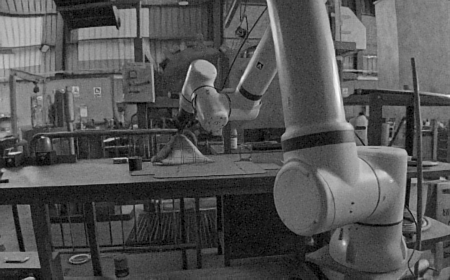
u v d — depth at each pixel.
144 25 9.510
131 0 3.228
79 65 9.373
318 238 1.902
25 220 3.210
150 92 3.210
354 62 10.755
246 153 1.818
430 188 2.508
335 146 0.608
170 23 9.627
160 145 3.517
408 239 1.455
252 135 4.067
